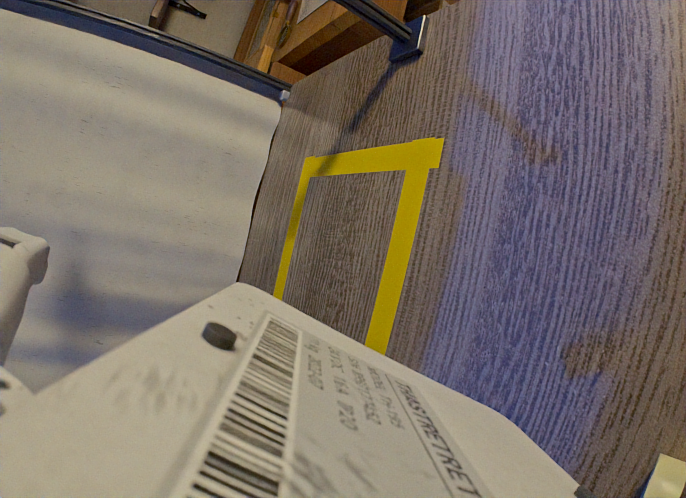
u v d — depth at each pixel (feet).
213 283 2.546
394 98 1.467
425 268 1.171
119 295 2.141
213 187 2.433
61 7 1.506
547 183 0.858
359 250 1.480
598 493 0.587
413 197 1.275
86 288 2.010
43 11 1.521
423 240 1.201
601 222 0.724
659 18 0.597
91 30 1.730
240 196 2.560
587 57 0.777
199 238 2.387
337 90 1.902
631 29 0.665
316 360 0.172
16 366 1.785
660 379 0.552
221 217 2.464
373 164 1.505
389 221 1.360
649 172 0.635
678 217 0.573
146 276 2.260
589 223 0.750
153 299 2.281
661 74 0.607
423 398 0.204
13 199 1.653
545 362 0.782
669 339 0.555
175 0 3.275
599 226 0.727
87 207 1.931
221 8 3.591
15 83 1.521
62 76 1.700
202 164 2.343
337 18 2.207
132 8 3.039
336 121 1.840
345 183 1.657
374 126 1.551
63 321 1.962
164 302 2.327
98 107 1.853
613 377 0.638
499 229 0.964
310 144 2.037
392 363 0.260
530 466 0.170
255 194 2.621
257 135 2.533
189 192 2.335
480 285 0.986
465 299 1.020
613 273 0.684
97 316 2.083
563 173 0.822
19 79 1.532
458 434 0.171
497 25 1.051
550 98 0.871
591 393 0.671
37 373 1.870
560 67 0.847
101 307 2.080
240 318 0.173
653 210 0.622
